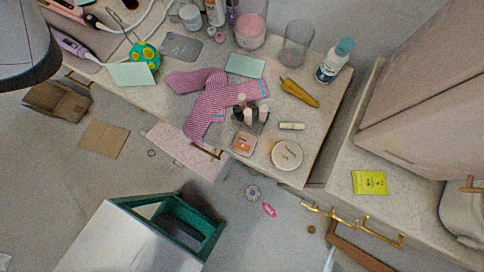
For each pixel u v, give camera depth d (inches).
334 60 16.66
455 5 10.85
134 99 19.67
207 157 29.49
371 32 18.52
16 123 49.42
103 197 44.62
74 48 19.48
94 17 20.78
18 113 50.17
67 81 52.79
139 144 48.09
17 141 48.13
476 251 13.96
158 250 21.17
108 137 48.35
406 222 14.46
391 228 16.41
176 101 19.63
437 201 14.88
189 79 20.01
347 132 16.52
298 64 20.90
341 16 18.55
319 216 43.75
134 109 50.64
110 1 23.16
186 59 20.95
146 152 47.55
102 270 20.63
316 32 21.49
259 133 18.75
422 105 9.36
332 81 20.36
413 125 10.09
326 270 40.72
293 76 20.49
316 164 21.23
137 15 22.61
